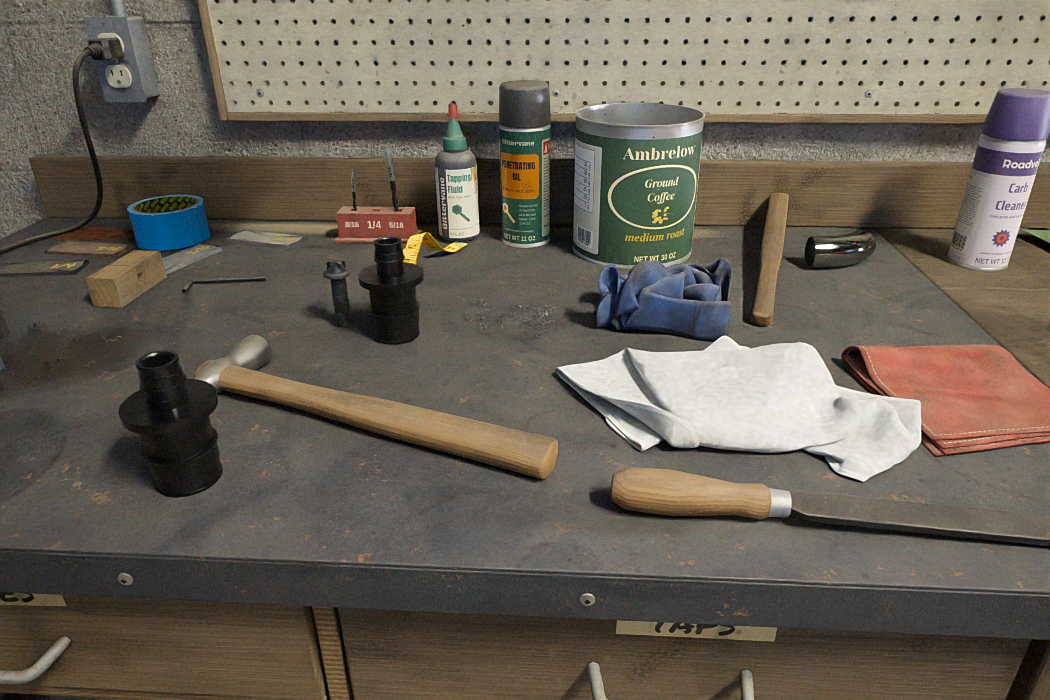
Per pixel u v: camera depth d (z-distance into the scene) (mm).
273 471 547
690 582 452
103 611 550
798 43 943
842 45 941
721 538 479
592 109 935
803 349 604
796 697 543
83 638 565
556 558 465
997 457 554
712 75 967
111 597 542
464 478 538
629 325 737
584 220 907
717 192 1019
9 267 911
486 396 639
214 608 540
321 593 477
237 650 560
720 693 546
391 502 515
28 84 1058
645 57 963
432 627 534
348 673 580
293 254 956
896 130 1009
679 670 538
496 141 1051
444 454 564
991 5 909
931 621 453
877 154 1024
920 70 948
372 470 547
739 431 554
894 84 958
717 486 486
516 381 661
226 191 1066
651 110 951
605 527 490
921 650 513
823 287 844
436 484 532
